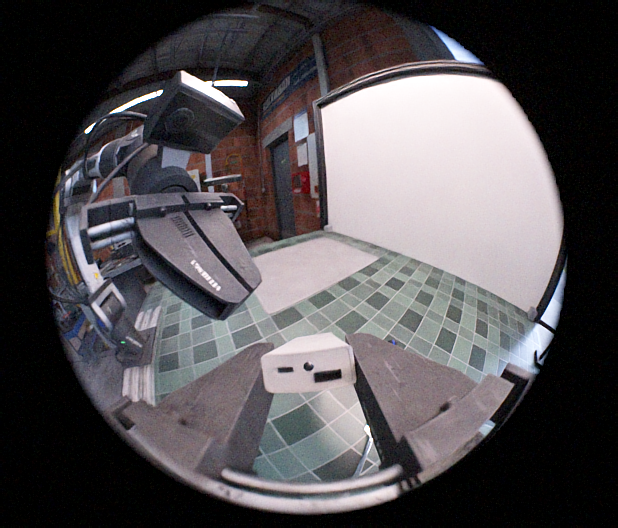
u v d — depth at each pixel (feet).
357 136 1.872
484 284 0.921
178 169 0.236
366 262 1.839
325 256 2.078
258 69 5.131
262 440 0.310
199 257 0.219
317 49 1.934
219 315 0.243
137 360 0.433
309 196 6.194
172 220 0.213
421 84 0.616
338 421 0.415
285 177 8.080
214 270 0.227
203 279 0.200
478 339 0.508
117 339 0.362
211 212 0.323
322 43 1.671
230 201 0.470
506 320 0.422
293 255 2.177
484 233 0.861
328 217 3.150
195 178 6.925
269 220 10.585
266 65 4.768
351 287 1.430
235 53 2.686
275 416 0.454
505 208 0.524
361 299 1.258
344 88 1.413
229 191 9.228
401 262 1.768
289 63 3.348
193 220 0.262
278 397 0.562
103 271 1.524
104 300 0.337
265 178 9.166
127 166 0.174
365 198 2.245
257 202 10.771
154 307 1.117
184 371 0.594
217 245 0.270
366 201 2.249
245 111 7.285
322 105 2.048
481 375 0.260
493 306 0.661
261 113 6.835
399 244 1.982
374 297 1.258
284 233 10.300
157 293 1.362
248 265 0.299
